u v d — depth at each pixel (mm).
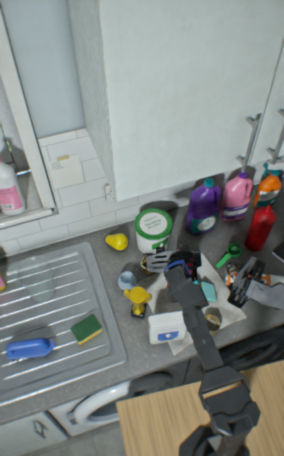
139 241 1521
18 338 1373
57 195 1413
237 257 1539
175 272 955
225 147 1028
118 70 753
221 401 788
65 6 942
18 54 994
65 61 1052
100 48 729
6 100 1295
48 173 1320
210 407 781
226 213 1615
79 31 878
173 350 1334
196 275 1502
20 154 1480
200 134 960
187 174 1059
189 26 732
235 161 1087
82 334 1343
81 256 1571
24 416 1234
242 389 801
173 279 949
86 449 1960
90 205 1514
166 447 1125
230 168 1103
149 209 1536
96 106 934
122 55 732
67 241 1611
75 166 1336
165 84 815
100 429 2017
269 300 991
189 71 810
